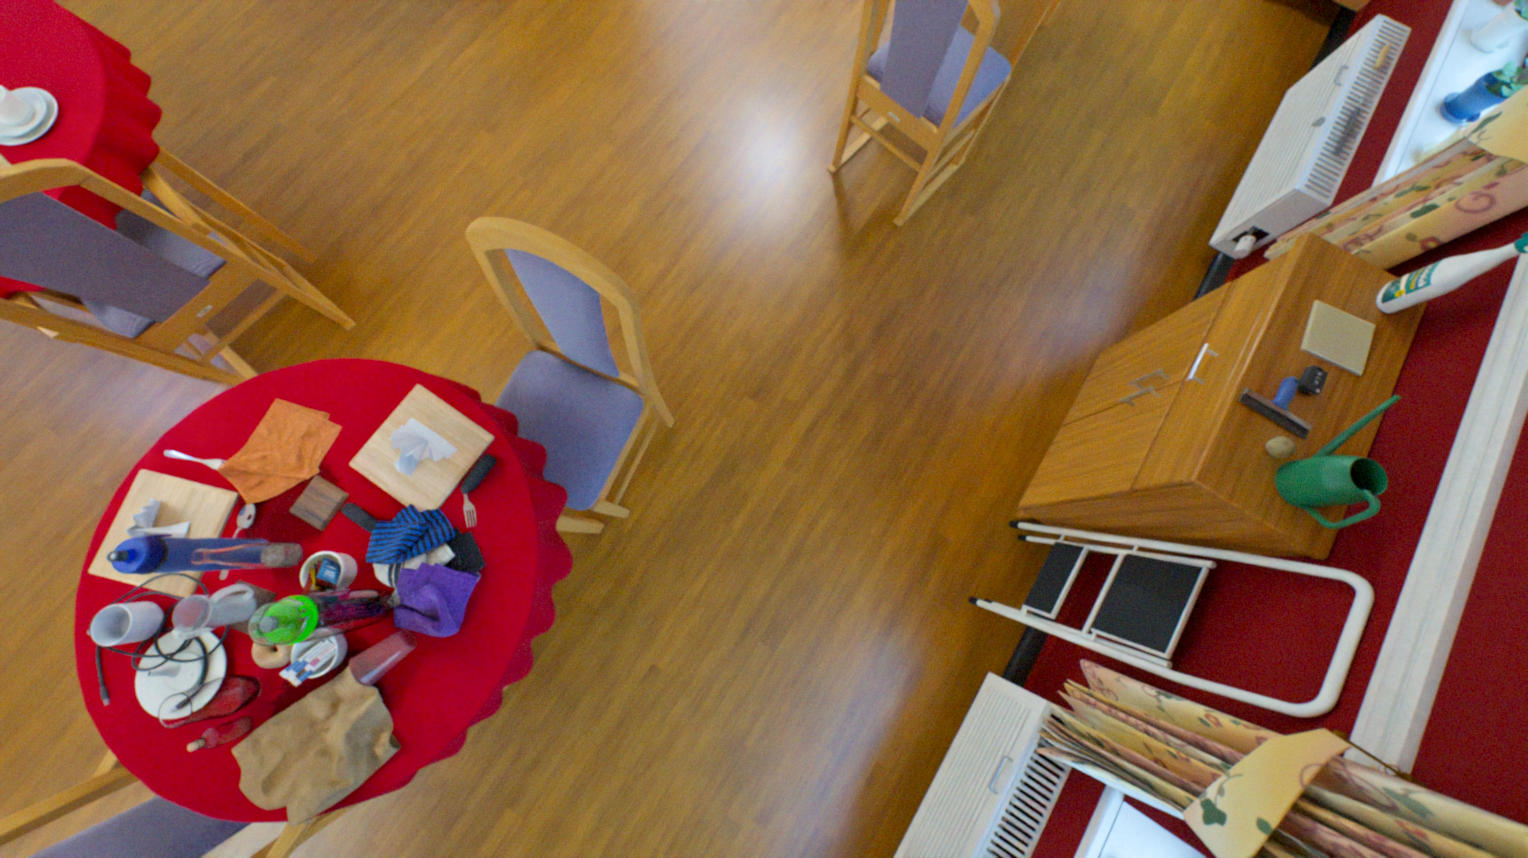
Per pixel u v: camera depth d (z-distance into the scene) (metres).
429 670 1.070
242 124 2.224
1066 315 2.114
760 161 2.243
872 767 1.733
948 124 1.680
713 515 1.904
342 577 1.064
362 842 1.652
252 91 2.262
